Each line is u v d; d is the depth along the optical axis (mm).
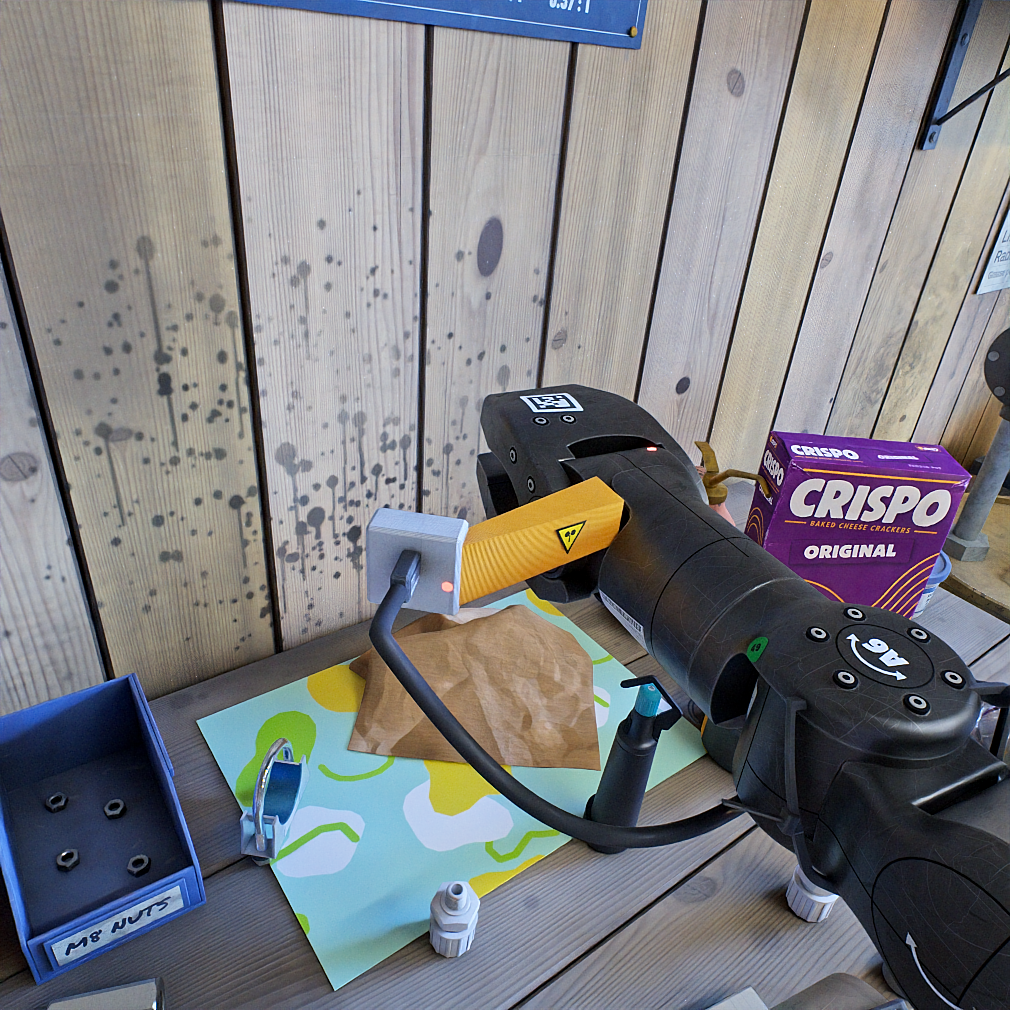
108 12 448
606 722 685
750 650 270
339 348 634
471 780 622
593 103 670
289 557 698
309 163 553
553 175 680
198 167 512
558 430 387
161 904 494
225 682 695
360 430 681
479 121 616
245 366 595
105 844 549
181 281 538
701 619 295
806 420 1138
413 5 542
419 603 302
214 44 488
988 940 195
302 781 582
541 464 365
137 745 624
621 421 402
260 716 663
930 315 1220
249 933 507
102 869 533
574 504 324
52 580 580
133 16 456
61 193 474
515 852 570
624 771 531
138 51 465
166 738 637
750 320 946
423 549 289
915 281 1145
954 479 673
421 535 287
